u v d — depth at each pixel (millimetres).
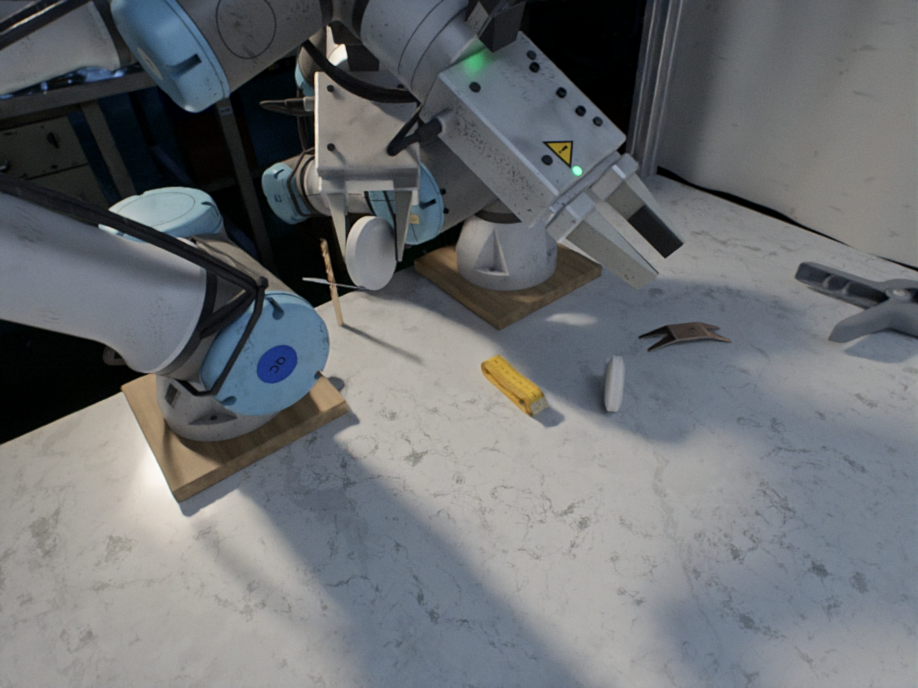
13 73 341
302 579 465
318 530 498
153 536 501
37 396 1725
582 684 398
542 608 438
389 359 661
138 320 348
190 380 398
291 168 733
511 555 472
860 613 425
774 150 839
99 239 333
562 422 577
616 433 563
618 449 548
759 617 426
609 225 320
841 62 726
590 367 635
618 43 4338
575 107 338
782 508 493
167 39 287
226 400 399
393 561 473
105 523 514
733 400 588
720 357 637
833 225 803
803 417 567
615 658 410
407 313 724
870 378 603
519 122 315
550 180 306
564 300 729
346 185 455
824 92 756
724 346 650
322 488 531
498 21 301
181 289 358
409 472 540
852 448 537
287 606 449
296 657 420
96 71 1394
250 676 412
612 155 350
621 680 399
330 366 656
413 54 320
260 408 413
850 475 515
